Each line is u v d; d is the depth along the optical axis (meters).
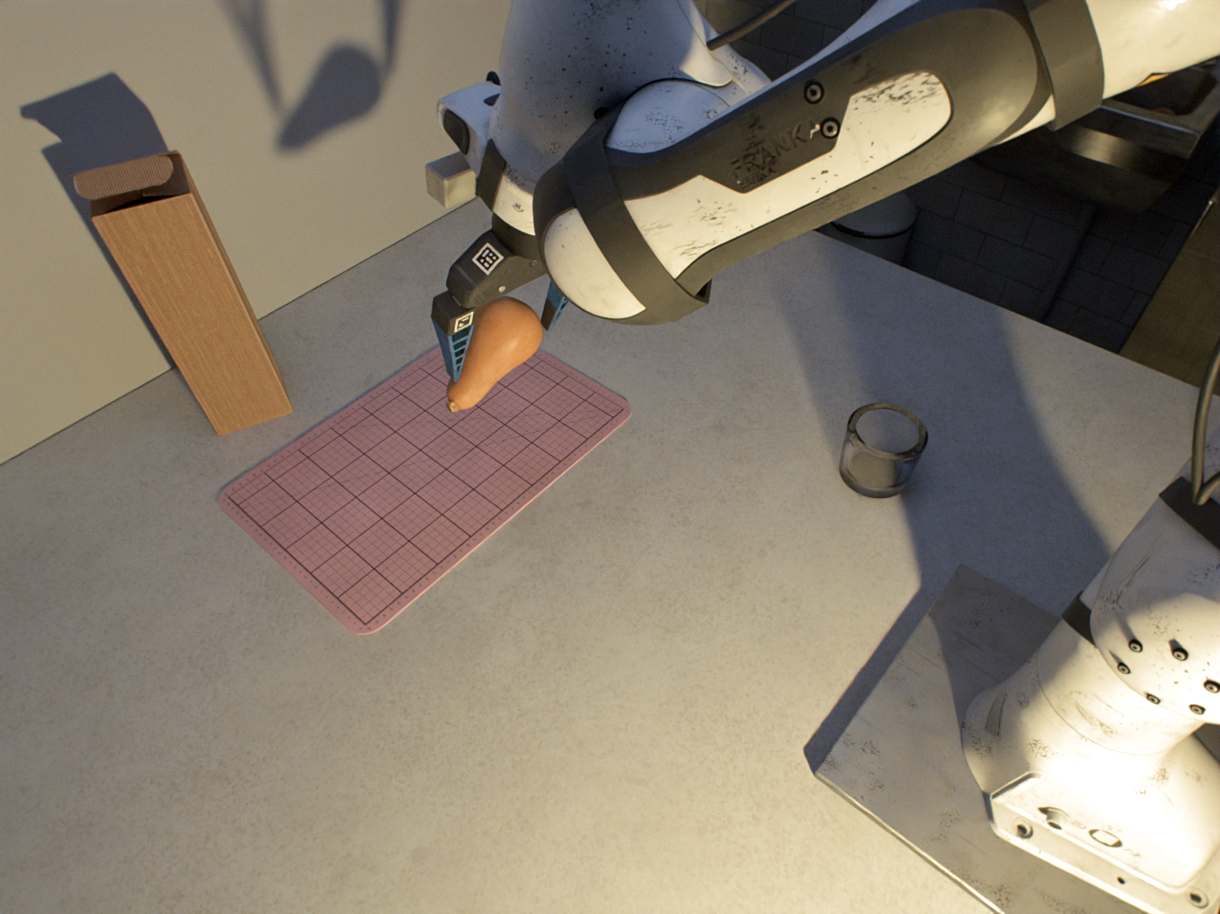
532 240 0.559
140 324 1.056
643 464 0.984
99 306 1.005
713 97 0.422
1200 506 0.414
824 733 0.757
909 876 0.674
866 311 1.170
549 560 0.894
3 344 0.943
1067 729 0.605
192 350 0.935
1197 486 0.412
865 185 0.329
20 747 0.766
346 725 0.773
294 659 0.820
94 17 0.854
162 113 0.951
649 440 1.011
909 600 0.850
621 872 0.681
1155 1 0.272
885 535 0.906
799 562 0.885
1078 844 0.668
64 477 0.992
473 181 0.581
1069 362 1.088
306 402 1.070
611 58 0.423
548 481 0.967
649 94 0.426
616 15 0.404
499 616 0.848
